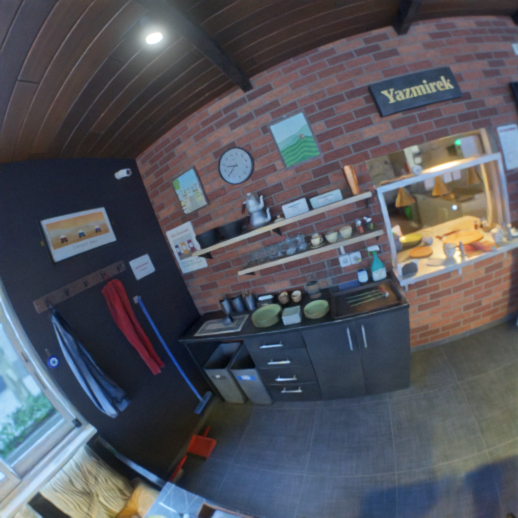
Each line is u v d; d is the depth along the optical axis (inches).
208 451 54.74
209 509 18.63
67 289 41.39
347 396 54.24
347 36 37.88
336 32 36.05
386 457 33.60
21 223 34.64
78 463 25.10
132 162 73.51
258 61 44.65
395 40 33.69
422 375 50.29
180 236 78.47
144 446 45.22
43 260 38.97
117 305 53.32
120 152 64.04
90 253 52.02
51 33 13.17
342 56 41.42
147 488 29.85
